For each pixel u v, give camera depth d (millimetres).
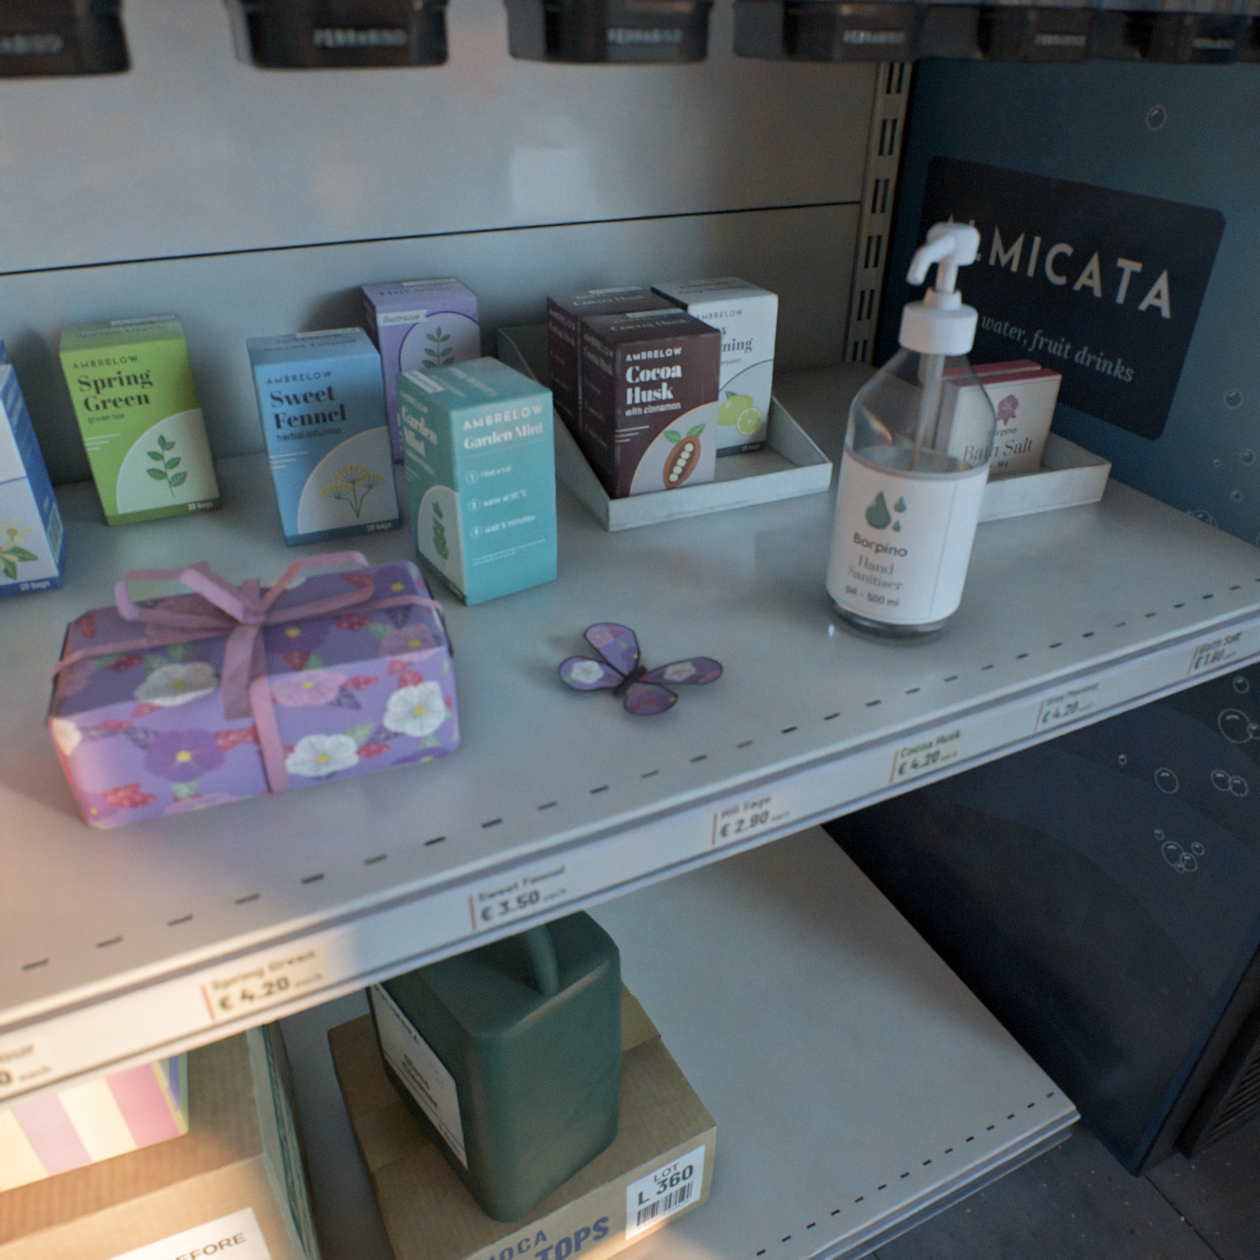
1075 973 975
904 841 1193
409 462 587
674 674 513
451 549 571
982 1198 984
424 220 749
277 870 403
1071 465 731
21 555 575
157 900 388
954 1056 988
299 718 428
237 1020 382
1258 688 731
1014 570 624
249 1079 609
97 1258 555
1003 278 863
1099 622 573
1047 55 432
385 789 445
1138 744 844
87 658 428
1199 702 780
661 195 822
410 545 644
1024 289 846
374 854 411
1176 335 728
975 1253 939
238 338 732
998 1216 969
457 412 517
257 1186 581
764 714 495
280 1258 625
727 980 1064
